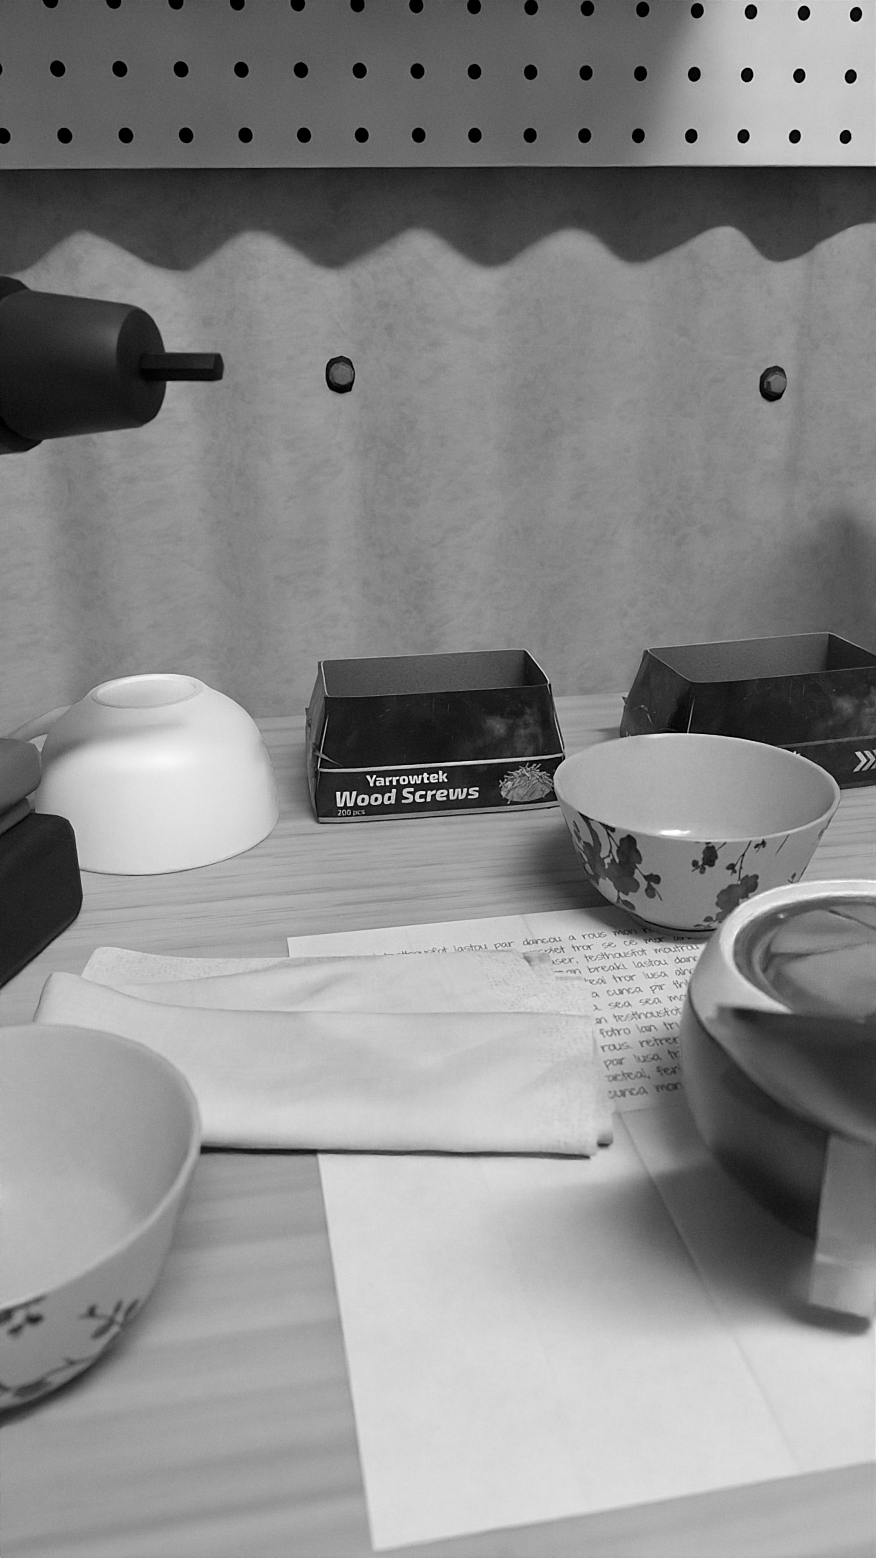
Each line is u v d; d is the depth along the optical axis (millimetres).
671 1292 299
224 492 651
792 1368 278
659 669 579
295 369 632
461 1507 248
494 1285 302
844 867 505
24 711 671
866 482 708
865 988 293
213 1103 346
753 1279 302
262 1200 331
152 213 603
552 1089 349
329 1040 379
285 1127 341
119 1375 280
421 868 509
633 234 648
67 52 539
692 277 648
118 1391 276
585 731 652
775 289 671
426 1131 339
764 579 728
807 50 592
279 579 662
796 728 560
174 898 488
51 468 636
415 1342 286
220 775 510
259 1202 331
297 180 605
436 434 652
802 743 562
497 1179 336
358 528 675
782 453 701
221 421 638
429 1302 297
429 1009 401
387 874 505
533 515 681
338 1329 291
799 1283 301
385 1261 309
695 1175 337
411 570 674
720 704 549
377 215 614
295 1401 273
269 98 559
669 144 596
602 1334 288
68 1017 378
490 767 549
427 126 575
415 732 541
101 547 642
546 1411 269
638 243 650
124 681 543
